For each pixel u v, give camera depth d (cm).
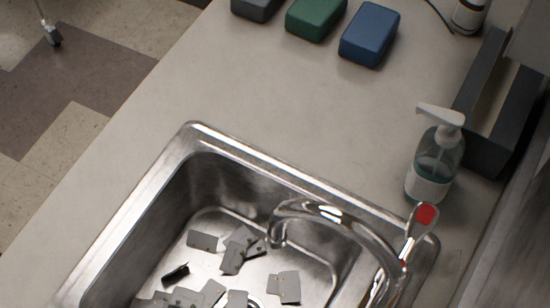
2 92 218.5
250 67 102.5
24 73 221.1
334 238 98.3
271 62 102.6
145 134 98.7
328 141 96.2
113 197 94.9
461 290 80.0
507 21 103.9
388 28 98.9
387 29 98.8
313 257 105.6
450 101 97.8
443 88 98.9
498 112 88.9
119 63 219.4
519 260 61.3
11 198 201.6
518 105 86.9
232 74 102.1
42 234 93.4
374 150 95.1
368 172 93.8
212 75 102.3
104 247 91.6
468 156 90.4
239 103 99.8
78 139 208.3
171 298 103.2
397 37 103.4
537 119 90.7
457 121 76.2
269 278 103.9
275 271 105.1
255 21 106.3
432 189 85.1
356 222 57.4
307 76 101.1
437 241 88.5
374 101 98.5
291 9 101.5
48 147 207.9
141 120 99.8
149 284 105.7
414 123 96.6
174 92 101.4
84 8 231.4
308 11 101.1
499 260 73.8
